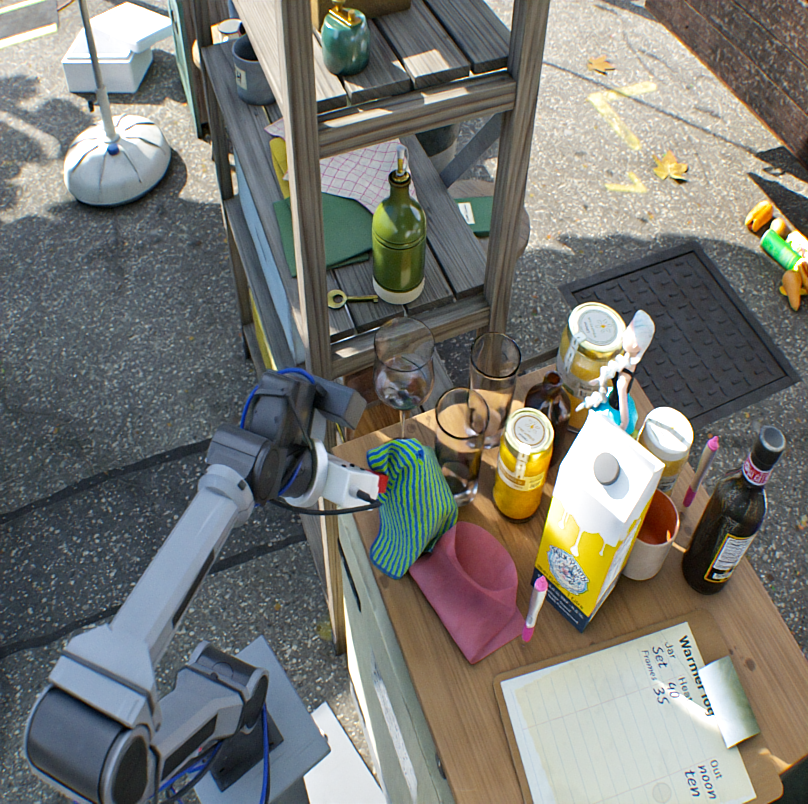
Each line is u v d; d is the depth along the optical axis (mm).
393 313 1200
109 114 2669
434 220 1324
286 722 939
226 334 2370
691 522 1057
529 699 913
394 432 1139
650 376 2299
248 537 1978
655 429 976
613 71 3265
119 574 1911
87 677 560
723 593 995
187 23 2639
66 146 2930
